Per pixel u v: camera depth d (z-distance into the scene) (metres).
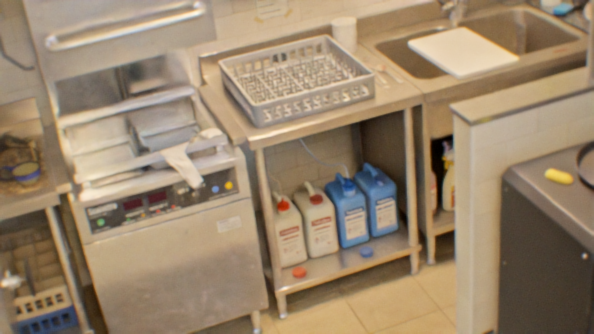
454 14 3.883
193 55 3.609
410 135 3.370
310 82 3.434
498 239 2.335
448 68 3.380
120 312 3.157
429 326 3.413
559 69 3.471
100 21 2.685
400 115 3.540
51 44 2.610
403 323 3.447
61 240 3.026
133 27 2.661
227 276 3.259
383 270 3.770
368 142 4.000
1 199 2.898
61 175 3.001
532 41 3.947
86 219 2.934
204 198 3.064
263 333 3.491
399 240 3.681
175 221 3.070
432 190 3.630
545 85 2.233
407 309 3.520
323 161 4.082
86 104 3.425
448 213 3.694
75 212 2.907
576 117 2.242
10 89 3.387
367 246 3.635
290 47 3.582
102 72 3.390
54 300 3.179
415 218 3.569
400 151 3.646
